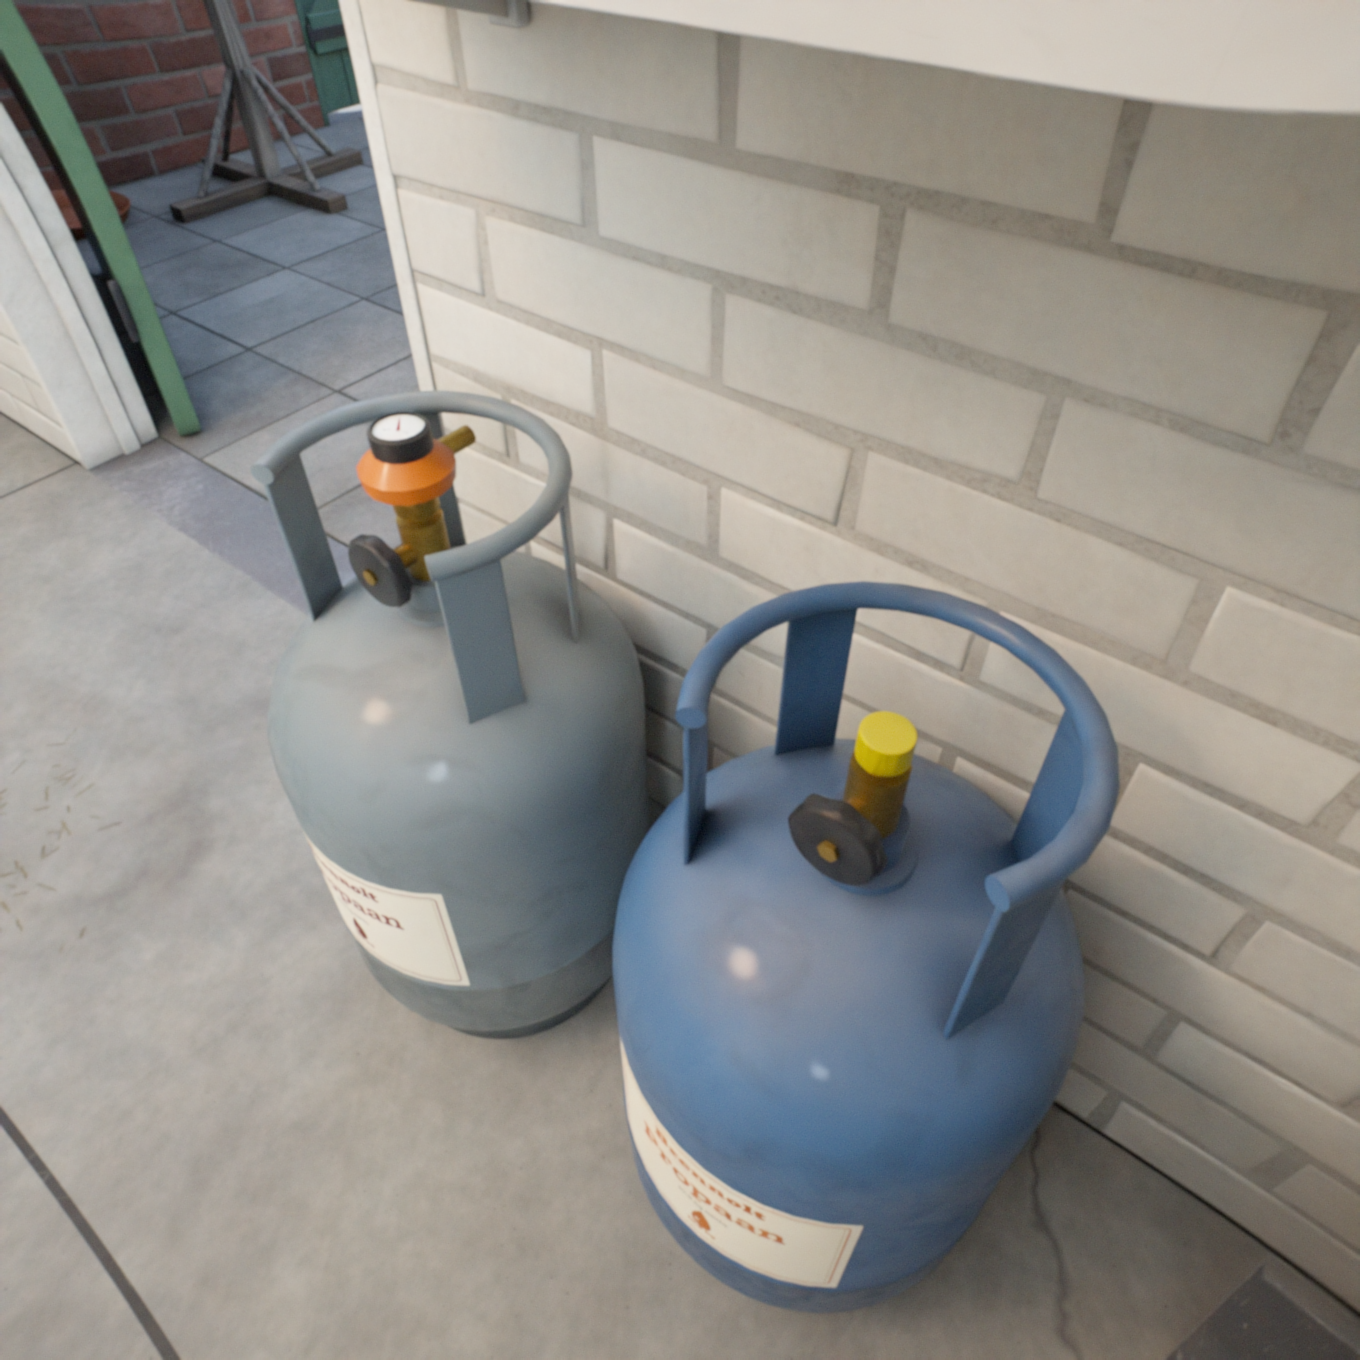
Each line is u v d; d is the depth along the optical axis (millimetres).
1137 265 458
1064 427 524
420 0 533
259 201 2645
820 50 493
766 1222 581
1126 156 435
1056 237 474
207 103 2830
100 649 1357
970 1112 501
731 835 572
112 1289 806
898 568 654
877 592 539
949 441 575
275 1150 876
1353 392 431
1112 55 205
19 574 1479
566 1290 796
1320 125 390
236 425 1787
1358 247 402
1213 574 521
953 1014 482
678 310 649
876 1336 772
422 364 867
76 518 1583
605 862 785
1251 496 482
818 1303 685
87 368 1604
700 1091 527
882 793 489
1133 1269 806
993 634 520
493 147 670
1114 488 525
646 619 876
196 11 2724
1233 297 439
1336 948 607
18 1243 834
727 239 593
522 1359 763
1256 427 464
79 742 1232
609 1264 810
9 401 1753
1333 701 516
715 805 601
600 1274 805
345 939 1030
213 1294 799
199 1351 775
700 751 535
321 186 2611
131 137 2716
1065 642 604
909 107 481
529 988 832
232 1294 798
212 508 1600
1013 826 607
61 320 1550
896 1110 494
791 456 657
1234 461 478
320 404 1838
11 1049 947
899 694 722
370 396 1861
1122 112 427
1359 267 405
